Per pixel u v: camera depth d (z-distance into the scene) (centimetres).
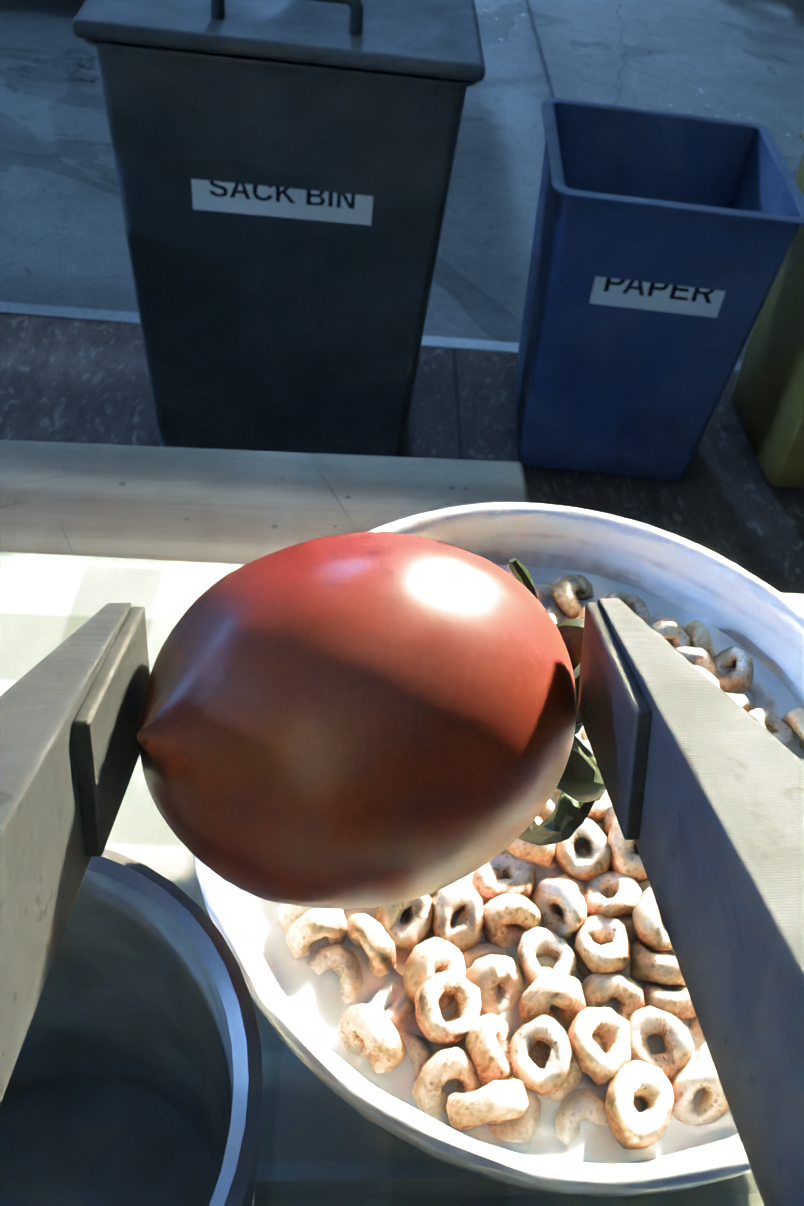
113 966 18.5
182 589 33.1
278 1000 18.5
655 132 145.5
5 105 222.8
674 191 151.1
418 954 20.5
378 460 84.3
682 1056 19.7
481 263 198.8
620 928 21.3
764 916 9.1
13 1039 10.1
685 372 142.4
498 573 15.7
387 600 13.7
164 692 13.4
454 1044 19.8
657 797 12.5
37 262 179.8
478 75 105.7
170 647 14.2
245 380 134.3
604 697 14.4
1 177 199.9
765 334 160.7
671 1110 19.1
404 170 114.3
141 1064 21.2
